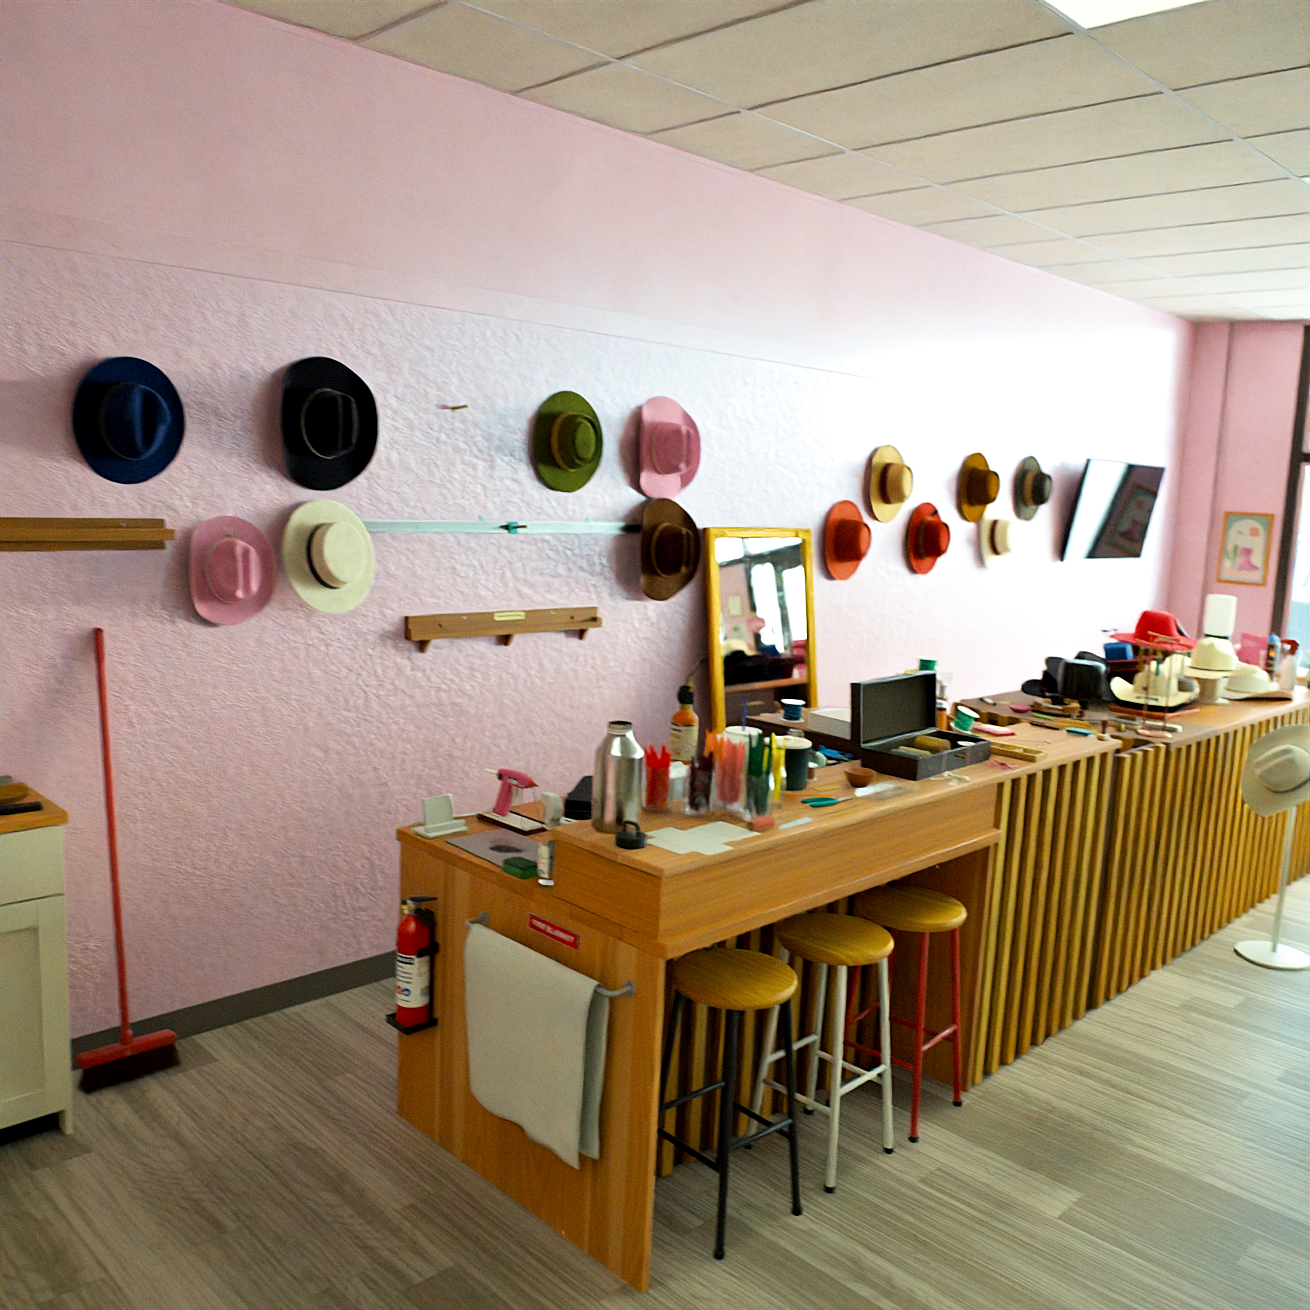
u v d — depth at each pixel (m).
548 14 3.291
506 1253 2.699
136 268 3.228
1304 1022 4.112
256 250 3.455
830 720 3.843
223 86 3.321
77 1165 2.943
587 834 2.648
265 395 3.542
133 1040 3.383
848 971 3.527
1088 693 4.853
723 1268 2.683
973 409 6.321
